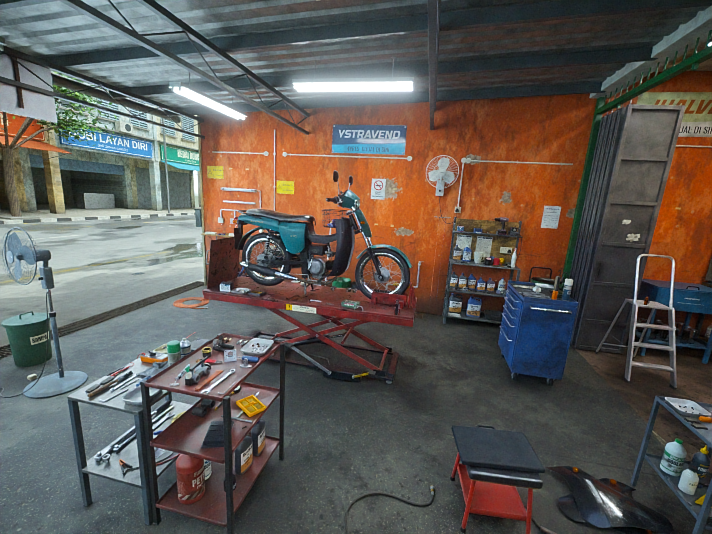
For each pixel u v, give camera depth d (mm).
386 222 4997
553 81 3851
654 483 2127
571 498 1944
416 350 3836
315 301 3172
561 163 4327
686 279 4298
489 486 1908
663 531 1735
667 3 2176
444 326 4639
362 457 2200
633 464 2279
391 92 4260
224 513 1636
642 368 3722
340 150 4929
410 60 3293
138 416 1534
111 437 2240
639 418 2801
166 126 4583
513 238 4623
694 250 4215
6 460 2005
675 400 1937
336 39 2674
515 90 4036
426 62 3336
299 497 1881
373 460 2180
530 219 4558
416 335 4268
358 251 5182
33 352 3021
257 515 1761
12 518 1665
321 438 2351
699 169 4037
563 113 4228
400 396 2914
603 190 3855
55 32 2810
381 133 4755
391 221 4978
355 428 2474
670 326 3385
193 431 1679
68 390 2694
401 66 3427
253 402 1889
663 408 2968
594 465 2250
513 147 4428
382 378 3112
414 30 2528
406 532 1718
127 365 1920
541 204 4492
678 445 1896
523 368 3159
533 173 4438
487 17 2409
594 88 3859
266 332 3962
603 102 4056
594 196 4045
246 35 2808
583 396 3086
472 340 4216
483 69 3272
